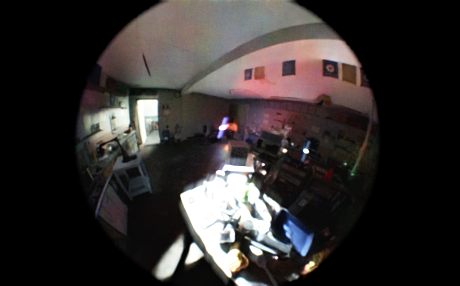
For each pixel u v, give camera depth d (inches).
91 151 18.12
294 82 54.64
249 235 12.09
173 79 80.18
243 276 6.35
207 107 185.48
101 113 28.62
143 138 126.54
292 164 58.67
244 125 186.16
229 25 18.05
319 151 86.48
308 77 39.14
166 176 69.11
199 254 21.57
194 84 81.47
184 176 74.91
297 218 20.67
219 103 202.37
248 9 9.74
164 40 21.73
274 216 21.29
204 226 19.24
